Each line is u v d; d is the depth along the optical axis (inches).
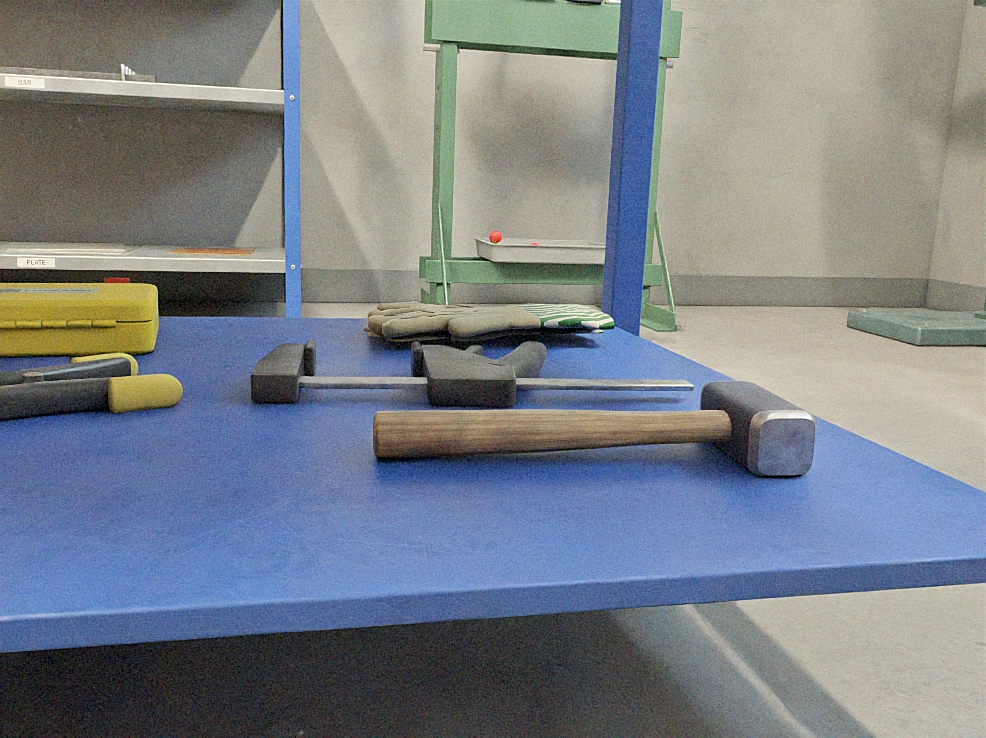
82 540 16.19
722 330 97.04
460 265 95.63
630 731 24.70
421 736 24.12
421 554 16.16
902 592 34.11
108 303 31.77
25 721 24.09
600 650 28.96
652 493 19.88
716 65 111.42
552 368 33.05
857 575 16.55
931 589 34.47
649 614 31.55
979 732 25.30
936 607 32.96
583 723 24.99
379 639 29.11
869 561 16.64
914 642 30.29
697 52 110.56
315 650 28.28
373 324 35.72
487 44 96.26
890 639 30.44
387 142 104.65
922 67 117.56
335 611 14.45
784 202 117.17
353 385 26.94
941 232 121.85
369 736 24.03
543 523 17.87
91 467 20.15
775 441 21.02
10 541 16.02
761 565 16.26
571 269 98.41
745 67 112.29
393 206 106.29
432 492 19.40
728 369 75.78
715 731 24.86
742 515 18.75
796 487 20.68
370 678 26.82
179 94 83.35
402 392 28.40
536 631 30.03
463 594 14.89
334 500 18.69
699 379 32.13
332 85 102.05
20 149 96.44
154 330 33.22
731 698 26.51
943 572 16.97
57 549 15.77
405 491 19.39
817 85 114.87
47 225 98.53
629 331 44.92
